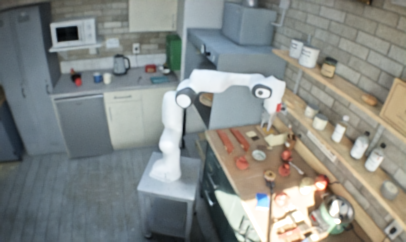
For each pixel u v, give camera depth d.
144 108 2.556
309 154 1.536
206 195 2.094
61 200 2.071
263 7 1.872
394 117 0.770
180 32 2.282
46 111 2.297
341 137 1.133
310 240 0.991
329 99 1.337
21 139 2.468
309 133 1.548
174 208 1.830
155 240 1.872
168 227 1.775
